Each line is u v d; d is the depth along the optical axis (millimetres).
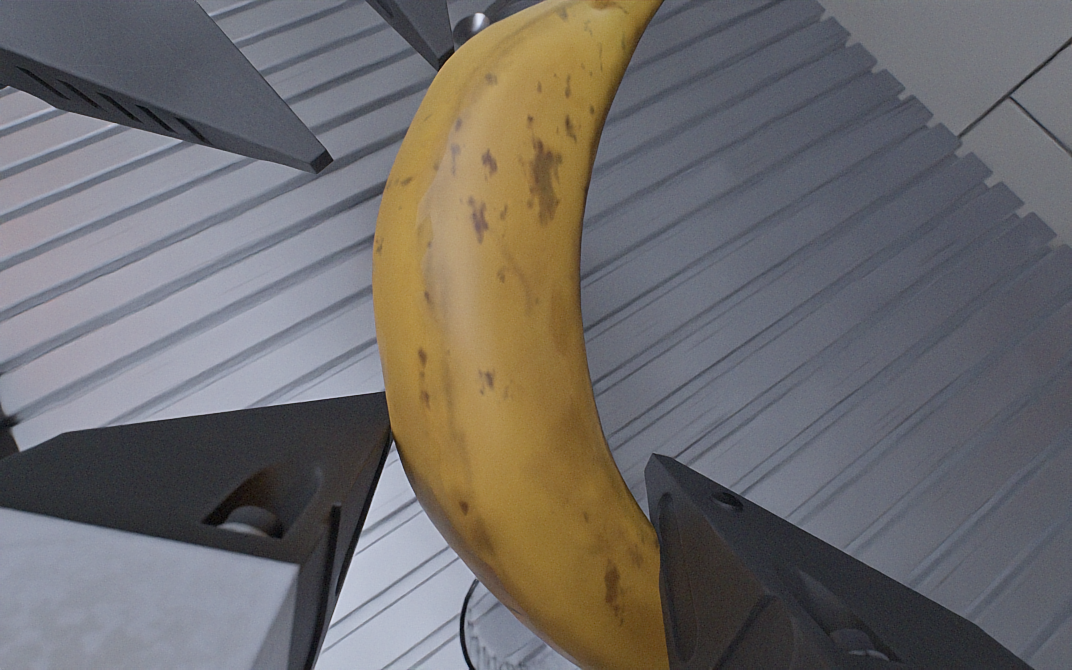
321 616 74
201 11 91
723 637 77
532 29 87
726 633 76
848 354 437
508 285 84
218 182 437
